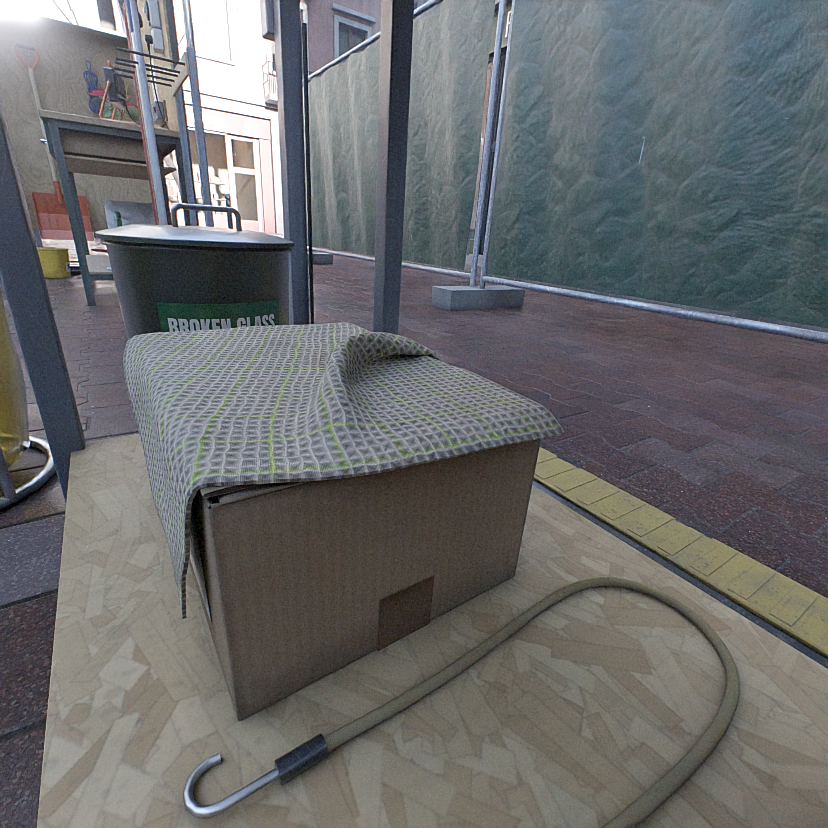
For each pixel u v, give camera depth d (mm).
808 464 1096
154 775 248
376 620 317
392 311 765
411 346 437
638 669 329
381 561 298
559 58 2334
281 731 274
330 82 4377
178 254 743
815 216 1602
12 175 456
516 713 293
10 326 1856
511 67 2567
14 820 366
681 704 306
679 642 354
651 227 2090
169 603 359
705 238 1899
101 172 2830
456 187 3097
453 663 316
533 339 2273
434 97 3173
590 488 832
